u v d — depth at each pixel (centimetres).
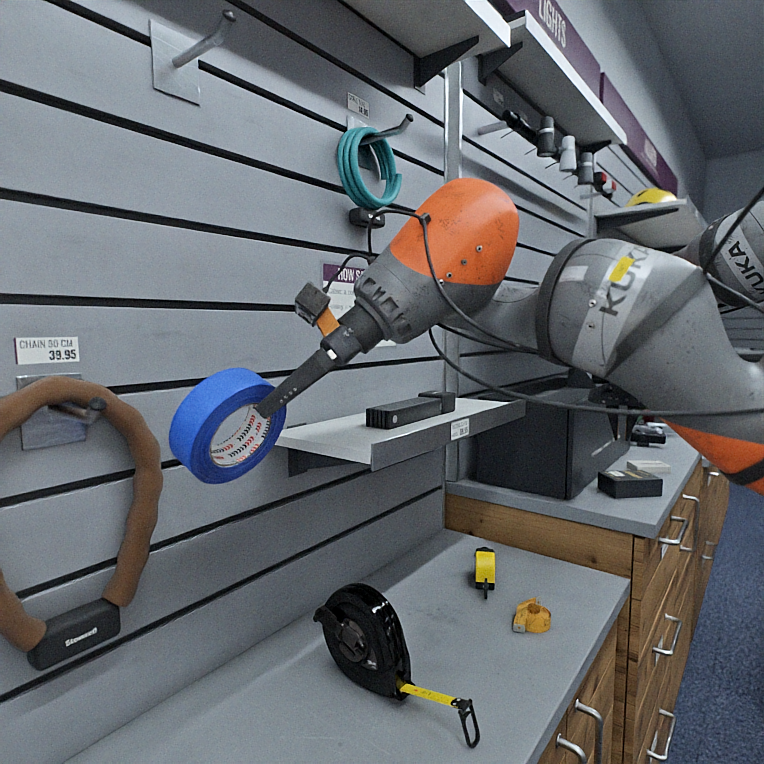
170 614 66.4
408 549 108.1
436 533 117.0
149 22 58.2
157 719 61.9
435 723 61.0
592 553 103.9
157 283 60.9
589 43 191.5
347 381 89.2
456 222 54.6
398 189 89.2
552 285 50.3
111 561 59.9
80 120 53.2
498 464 118.4
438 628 80.2
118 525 59.0
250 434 58.9
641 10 250.7
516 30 109.7
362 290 56.6
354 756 56.4
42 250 51.2
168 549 64.2
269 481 76.6
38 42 49.8
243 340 71.2
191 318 64.7
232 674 69.9
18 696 52.1
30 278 50.5
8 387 49.6
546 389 132.4
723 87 337.8
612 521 100.5
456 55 95.0
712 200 485.8
